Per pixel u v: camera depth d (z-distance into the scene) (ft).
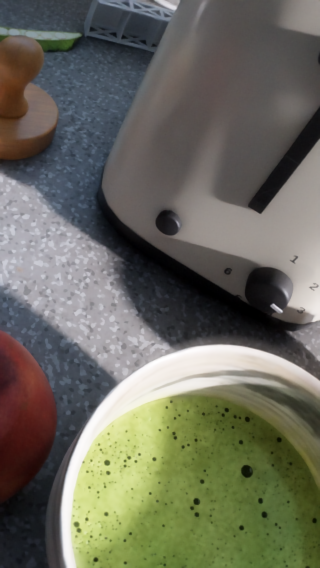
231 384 0.603
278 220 0.720
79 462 0.428
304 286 0.792
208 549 0.515
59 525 0.379
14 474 0.472
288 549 0.545
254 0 0.530
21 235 0.831
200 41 0.601
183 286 0.901
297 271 0.772
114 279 0.852
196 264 0.843
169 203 0.779
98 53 1.248
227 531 0.535
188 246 0.823
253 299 0.798
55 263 0.825
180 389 0.599
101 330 0.787
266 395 0.608
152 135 0.725
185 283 0.907
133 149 0.766
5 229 0.825
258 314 0.872
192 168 0.718
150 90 0.707
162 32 1.382
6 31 1.125
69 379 0.719
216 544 0.522
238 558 0.519
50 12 1.298
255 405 0.629
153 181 0.768
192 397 0.622
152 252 0.866
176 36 0.636
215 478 0.570
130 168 0.788
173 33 0.642
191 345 0.835
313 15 0.512
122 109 1.137
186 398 0.619
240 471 0.587
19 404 0.477
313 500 0.597
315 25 0.518
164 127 0.702
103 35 1.315
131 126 0.768
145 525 0.508
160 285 0.883
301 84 0.572
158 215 0.790
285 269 0.778
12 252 0.805
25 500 0.596
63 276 0.817
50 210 0.885
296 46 0.543
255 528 0.549
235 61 0.588
